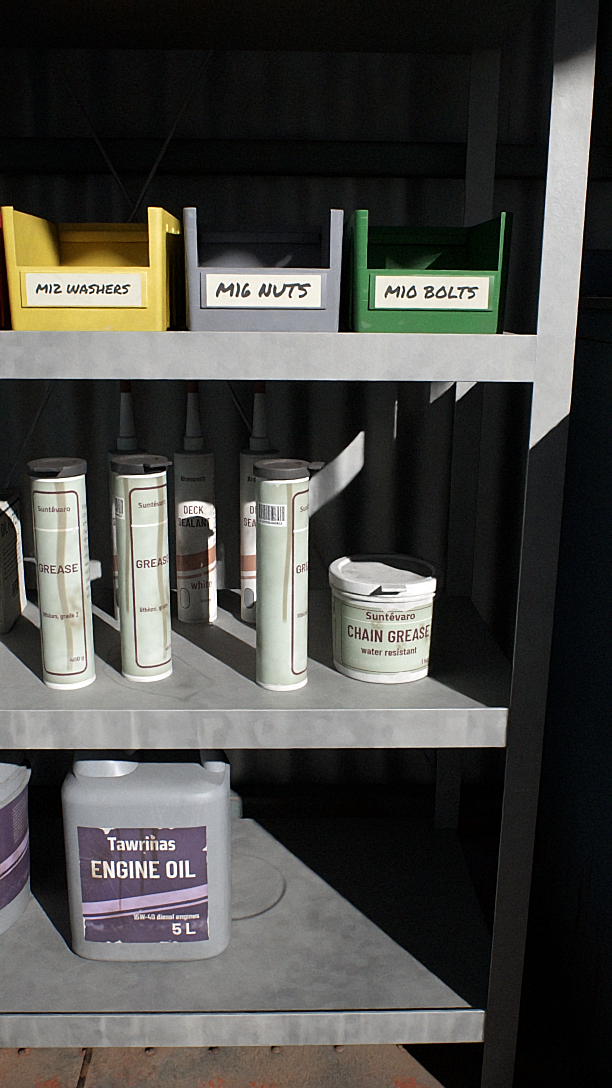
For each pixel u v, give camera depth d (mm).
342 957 1118
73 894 1085
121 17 1005
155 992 1058
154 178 1255
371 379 845
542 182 1274
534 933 1377
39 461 954
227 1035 1022
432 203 1276
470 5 951
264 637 978
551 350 847
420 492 1379
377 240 1058
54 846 1335
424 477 1372
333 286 869
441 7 959
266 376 841
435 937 1154
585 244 1294
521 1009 1228
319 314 876
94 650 1092
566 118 797
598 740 1112
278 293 865
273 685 986
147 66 1221
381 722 931
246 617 1190
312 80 1231
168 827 1055
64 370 835
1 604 1130
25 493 1347
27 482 1344
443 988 1069
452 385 1324
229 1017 1016
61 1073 1117
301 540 954
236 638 1134
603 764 1095
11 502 1164
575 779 1198
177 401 1318
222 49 1140
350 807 1443
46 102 1217
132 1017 1012
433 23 1018
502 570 1402
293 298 867
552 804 1298
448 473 1356
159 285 864
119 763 1074
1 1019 1008
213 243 1057
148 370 837
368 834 1375
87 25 1036
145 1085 1103
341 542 1378
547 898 1318
